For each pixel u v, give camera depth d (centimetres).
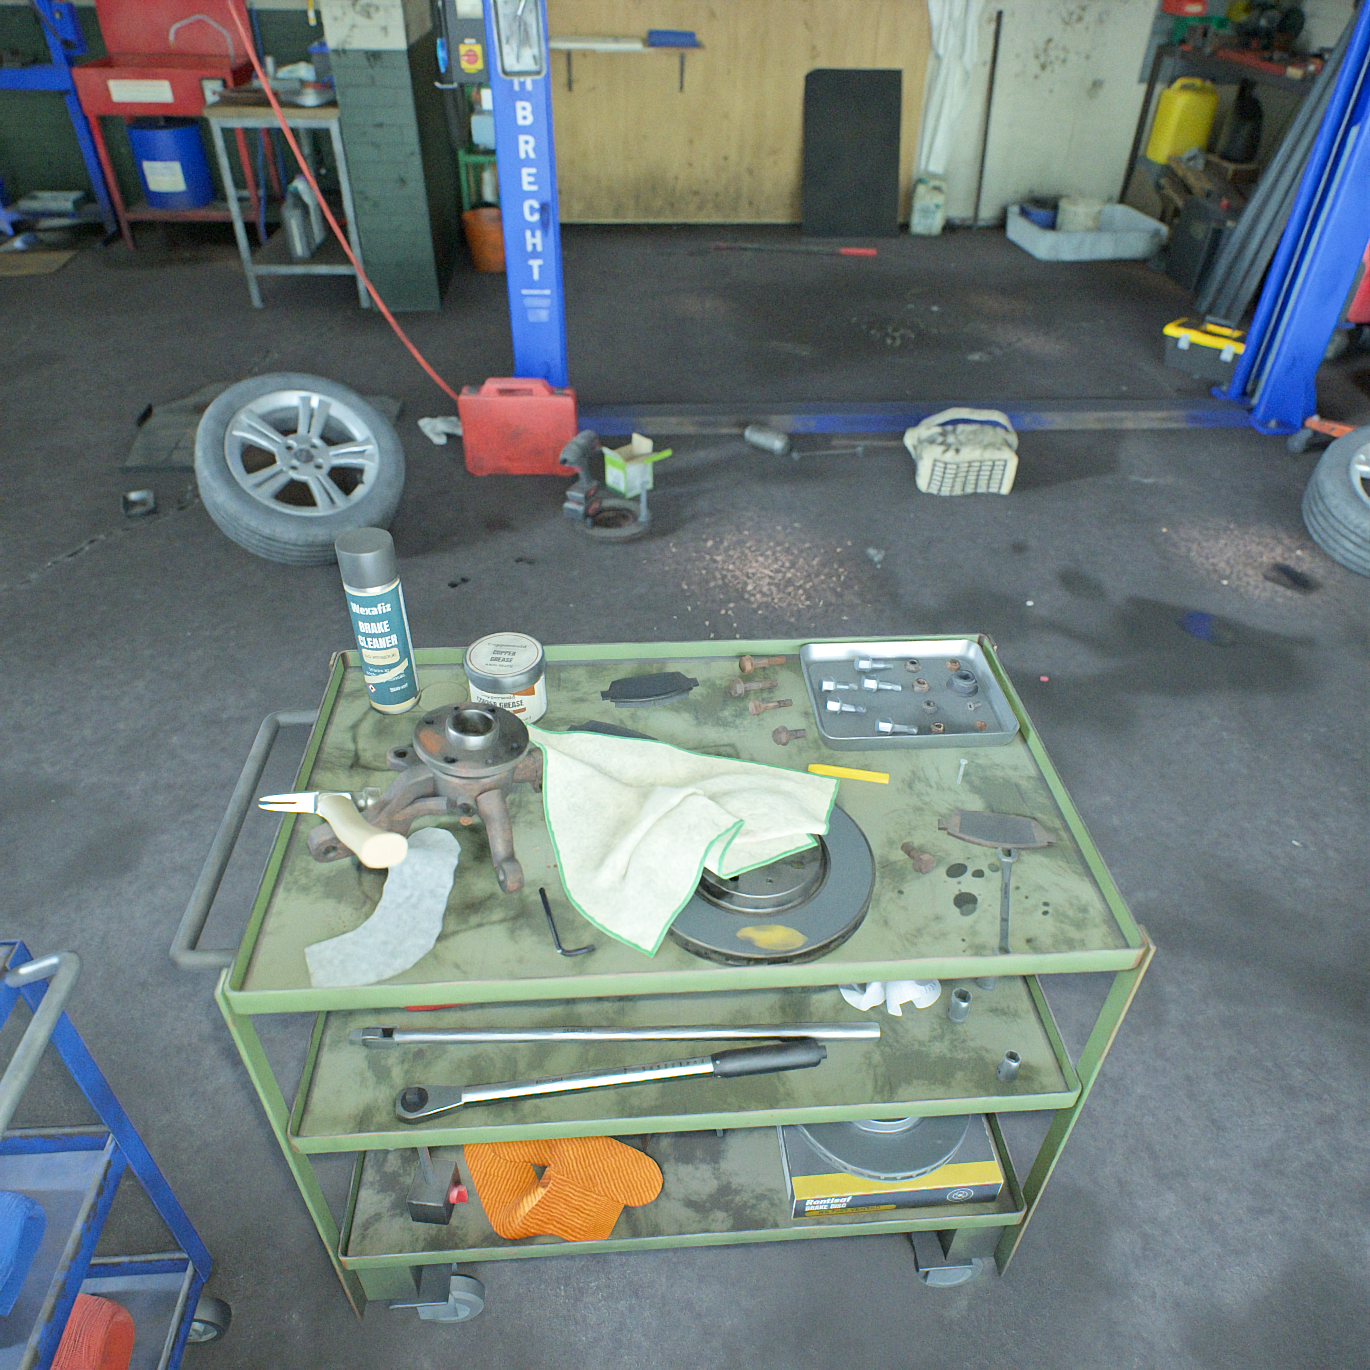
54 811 232.2
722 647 140.1
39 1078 180.4
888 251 613.8
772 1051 118.4
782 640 140.1
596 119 618.6
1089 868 111.4
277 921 104.1
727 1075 117.5
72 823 229.3
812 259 597.2
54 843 224.5
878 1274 157.4
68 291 525.1
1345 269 383.0
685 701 133.8
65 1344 133.7
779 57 605.8
